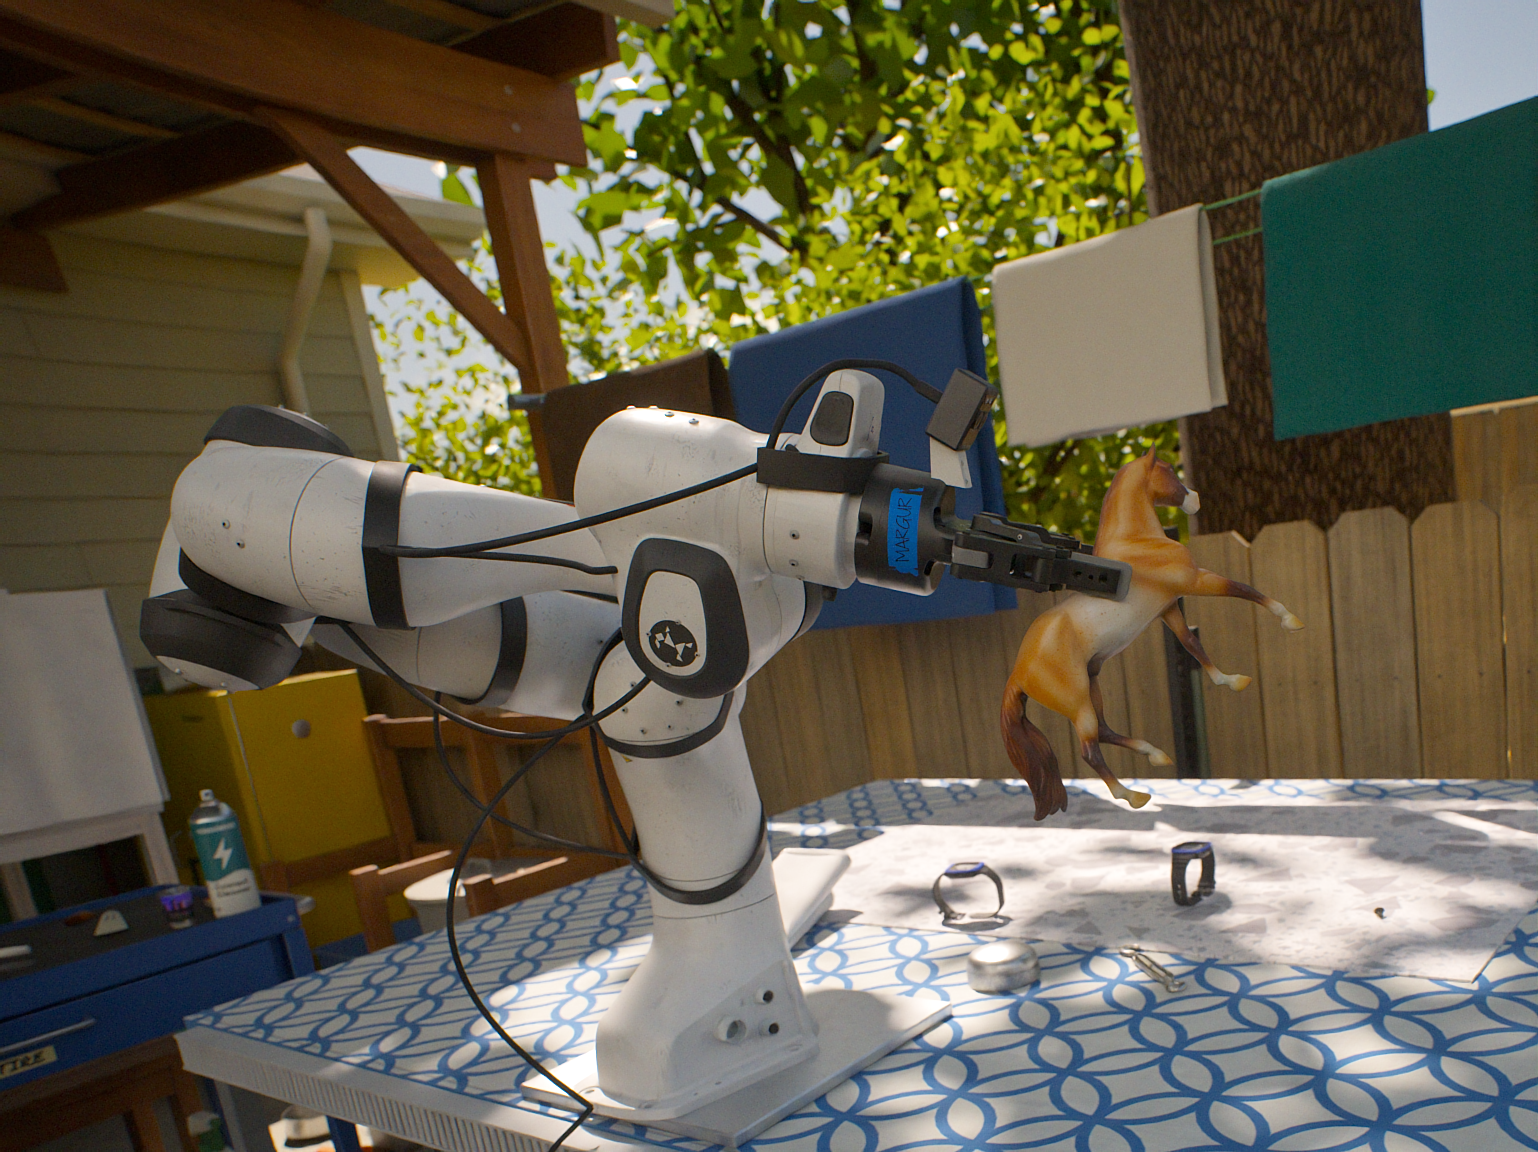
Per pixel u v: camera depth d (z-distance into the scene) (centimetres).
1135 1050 105.2
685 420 77.0
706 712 98.1
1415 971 113.8
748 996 107.9
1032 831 188.7
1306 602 230.4
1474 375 178.0
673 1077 103.2
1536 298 170.4
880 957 138.9
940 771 290.6
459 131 283.0
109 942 195.9
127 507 495.7
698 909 107.2
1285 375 191.6
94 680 321.8
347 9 305.2
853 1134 96.7
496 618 101.0
